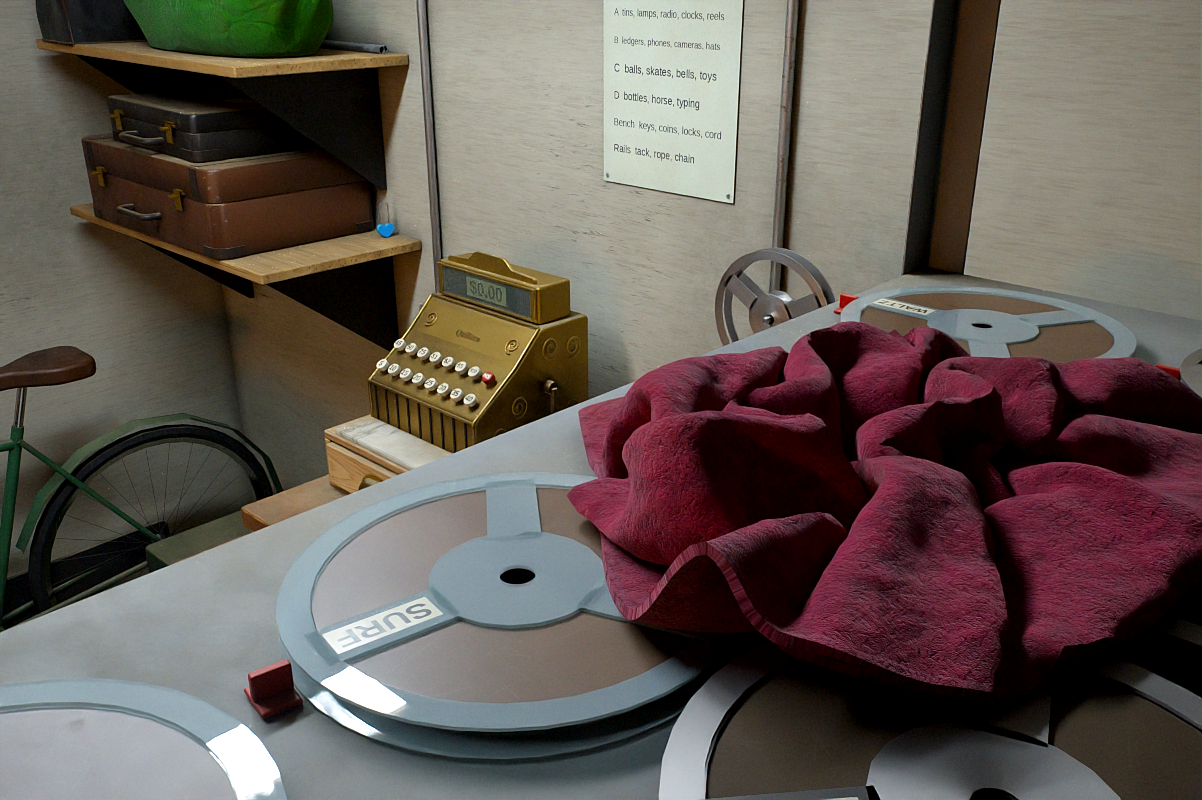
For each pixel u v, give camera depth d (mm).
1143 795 296
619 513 434
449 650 371
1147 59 1323
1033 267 1489
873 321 706
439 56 2224
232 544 461
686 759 305
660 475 397
